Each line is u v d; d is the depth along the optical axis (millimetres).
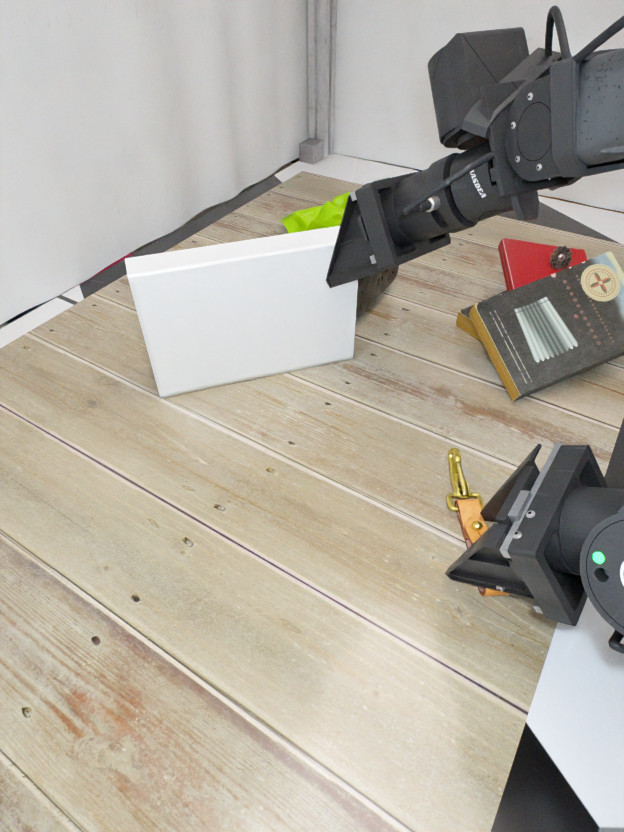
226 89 889
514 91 381
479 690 382
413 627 415
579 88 304
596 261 614
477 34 387
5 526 485
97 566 456
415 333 689
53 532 480
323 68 1026
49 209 705
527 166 367
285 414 585
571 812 332
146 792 341
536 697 380
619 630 250
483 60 389
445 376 628
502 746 357
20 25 598
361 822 329
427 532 476
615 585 251
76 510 497
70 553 465
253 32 896
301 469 529
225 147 936
